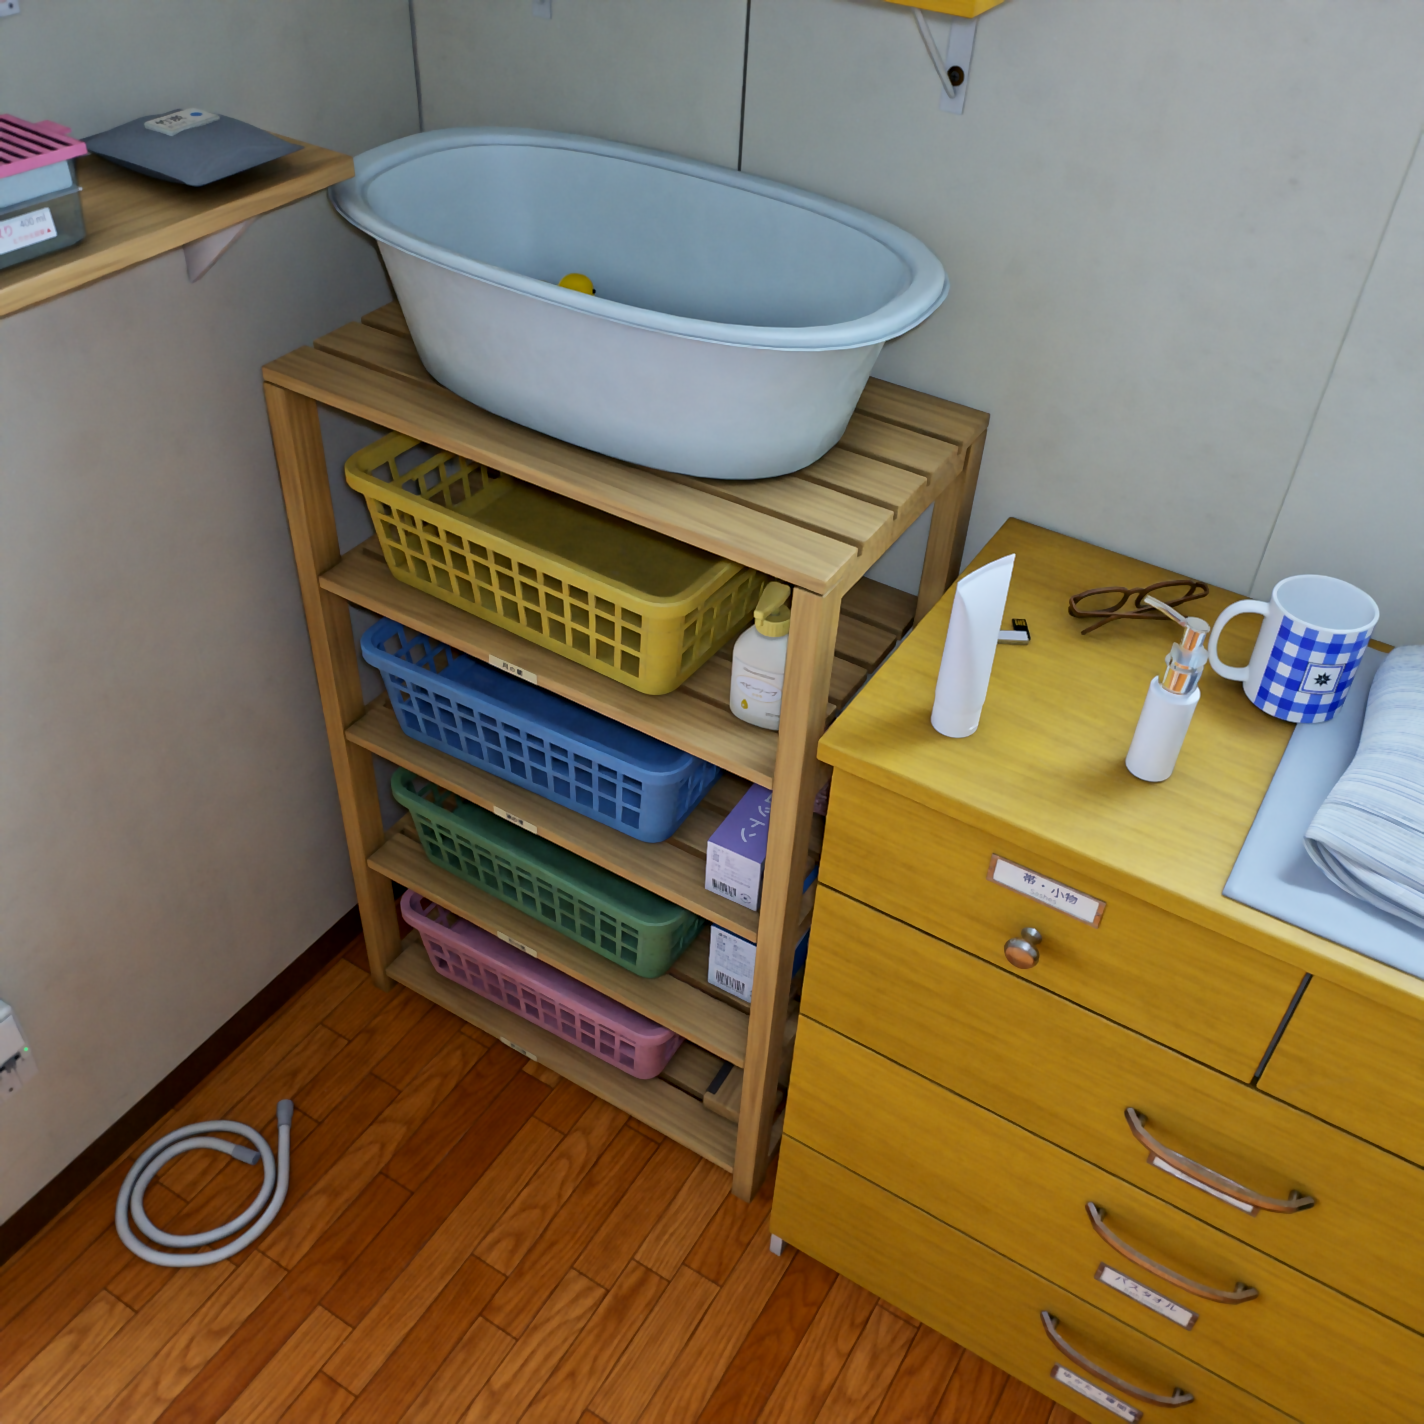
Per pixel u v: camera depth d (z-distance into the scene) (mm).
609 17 1327
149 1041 1700
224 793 1646
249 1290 1612
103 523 1344
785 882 1340
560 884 1576
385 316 1430
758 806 1451
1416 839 998
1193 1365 1324
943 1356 1594
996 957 1158
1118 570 1320
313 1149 1753
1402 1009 955
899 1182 1419
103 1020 1614
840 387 1164
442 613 1438
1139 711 1160
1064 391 1290
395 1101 1811
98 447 1306
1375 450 1172
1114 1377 1359
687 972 1650
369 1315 1597
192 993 1737
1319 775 1106
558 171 1389
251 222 1247
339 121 1413
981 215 1240
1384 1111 1028
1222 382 1208
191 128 1137
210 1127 1756
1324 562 1249
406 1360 1560
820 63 1242
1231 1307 1246
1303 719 1150
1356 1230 1111
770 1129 1668
